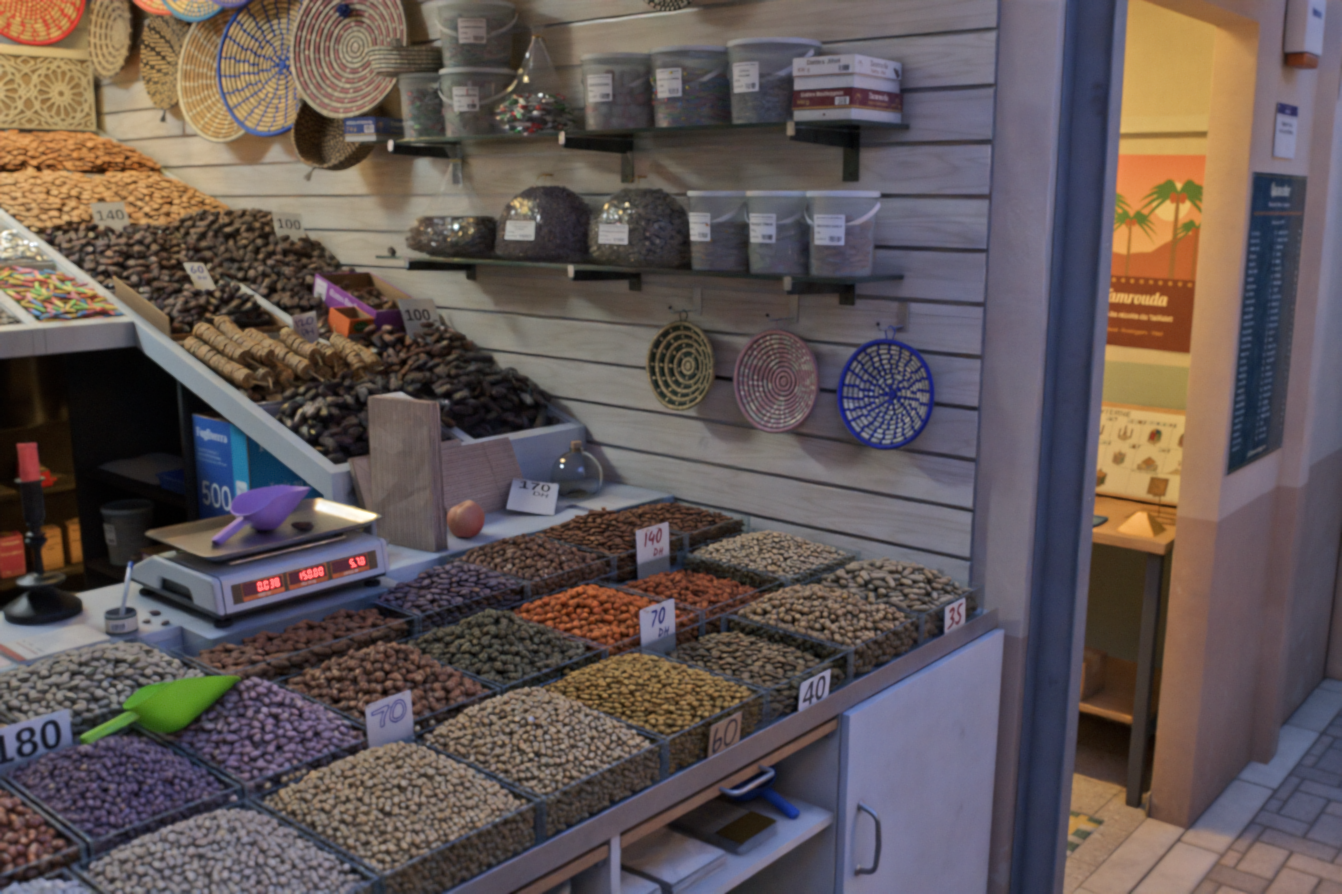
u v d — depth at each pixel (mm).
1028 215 2423
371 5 3515
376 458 2632
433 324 3478
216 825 1485
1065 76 2363
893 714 2250
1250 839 3629
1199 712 3624
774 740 1993
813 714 2073
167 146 4485
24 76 4506
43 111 4575
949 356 2572
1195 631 3591
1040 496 2527
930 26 2476
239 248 3788
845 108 2408
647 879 1937
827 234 2479
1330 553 4681
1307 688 4690
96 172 4308
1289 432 3922
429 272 3612
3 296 3134
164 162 4516
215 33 4087
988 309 2508
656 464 3138
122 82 4660
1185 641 3615
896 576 2473
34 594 2164
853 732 2149
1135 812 3797
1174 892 3350
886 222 2609
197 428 3147
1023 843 2712
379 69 3251
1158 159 4060
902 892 2376
